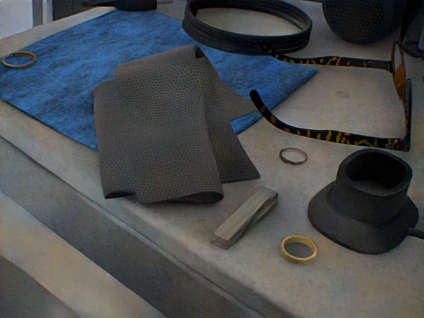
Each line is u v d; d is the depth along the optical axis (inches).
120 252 17.27
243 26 25.69
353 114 20.68
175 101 19.02
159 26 24.81
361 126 20.11
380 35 24.22
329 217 15.63
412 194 17.39
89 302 13.86
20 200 20.07
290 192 17.02
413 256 15.31
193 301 15.94
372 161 16.49
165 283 16.43
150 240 16.16
